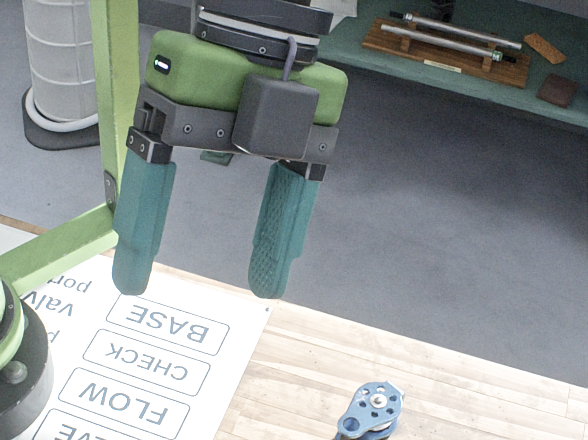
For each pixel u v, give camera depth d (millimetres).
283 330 928
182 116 417
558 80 2081
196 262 2163
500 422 863
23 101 2546
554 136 2638
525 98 2033
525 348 2044
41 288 940
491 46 2077
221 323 926
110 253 987
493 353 2027
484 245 2279
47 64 2305
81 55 2283
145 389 859
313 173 478
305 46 433
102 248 889
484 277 2198
